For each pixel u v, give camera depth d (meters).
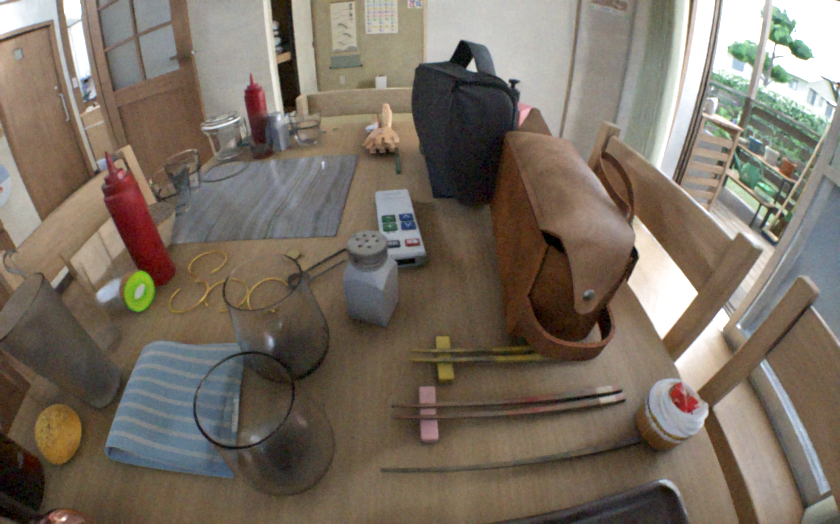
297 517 0.209
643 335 0.343
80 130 2.611
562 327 0.306
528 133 0.417
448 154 0.449
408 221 0.485
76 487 0.175
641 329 0.350
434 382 0.312
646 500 0.195
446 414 0.272
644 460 0.230
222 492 0.215
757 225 2.055
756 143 1.963
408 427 0.276
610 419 0.268
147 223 0.361
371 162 0.707
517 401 0.281
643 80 1.542
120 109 1.709
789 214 1.702
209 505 0.204
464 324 0.367
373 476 0.241
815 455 0.519
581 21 1.617
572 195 0.287
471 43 0.449
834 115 0.458
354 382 0.311
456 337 0.353
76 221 0.446
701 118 1.485
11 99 1.459
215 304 0.385
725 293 0.314
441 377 0.301
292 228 0.510
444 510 0.218
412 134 0.854
